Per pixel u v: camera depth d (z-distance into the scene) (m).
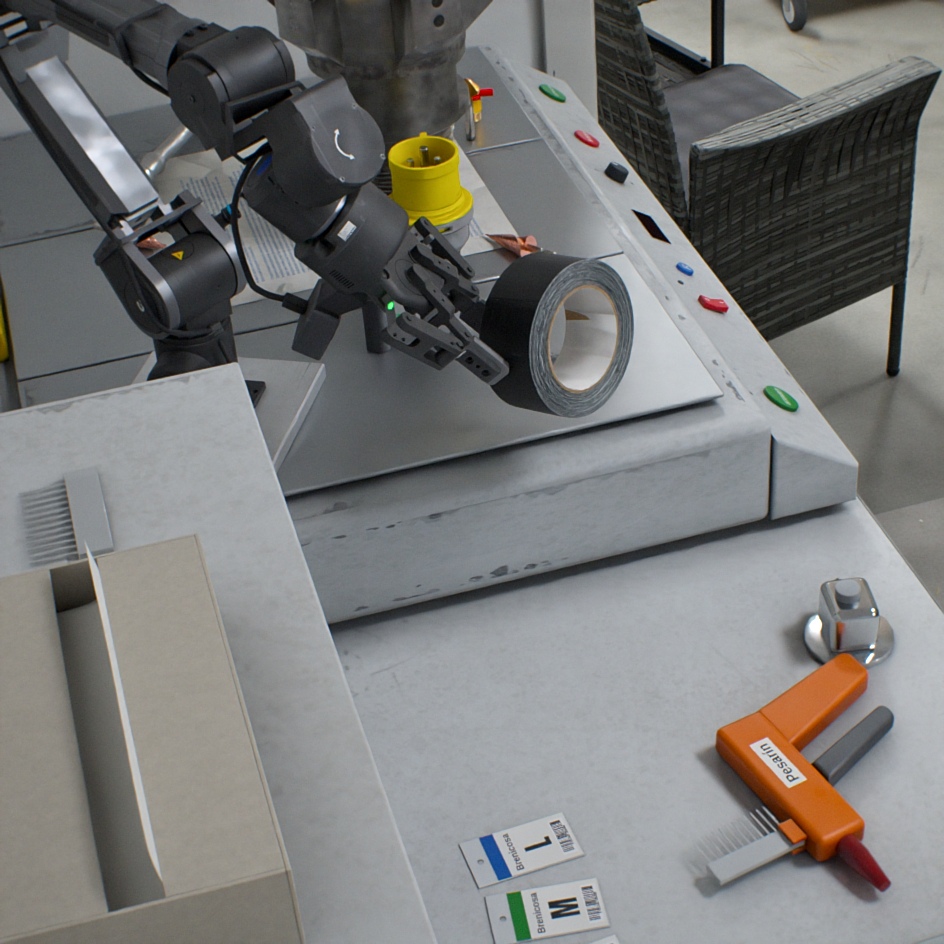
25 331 1.685
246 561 0.934
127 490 0.987
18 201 1.882
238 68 1.262
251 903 0.713
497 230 1.769
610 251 1.727
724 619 1.512
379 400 1.561
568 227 1.766
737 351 1.672
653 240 1.831
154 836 0.726
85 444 1.023
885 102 2.822
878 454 3.058
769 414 1.576
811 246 2.937
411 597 1.521
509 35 2.216
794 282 2.955
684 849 1.323
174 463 1.003
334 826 0.791
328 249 1.305
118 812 0.763
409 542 1.487
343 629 1.533
